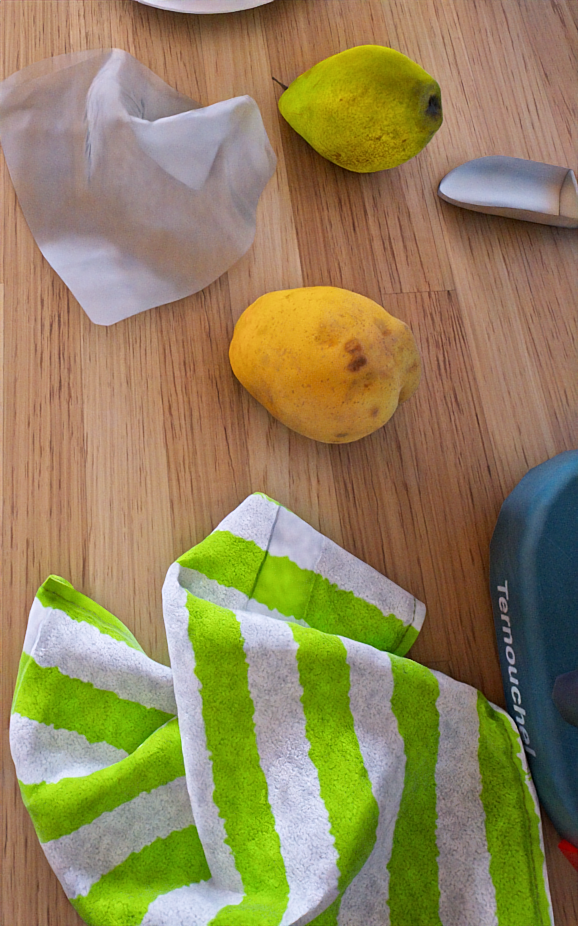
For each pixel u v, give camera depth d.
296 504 0.349
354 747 0.291
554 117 0.427
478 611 0.332
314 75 0.383
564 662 0.290
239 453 0.358
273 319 0.323
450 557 0.341
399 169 0.415
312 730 0.292
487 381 0.371
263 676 0.298
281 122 0.426
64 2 0.457
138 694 0.309
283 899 0.269
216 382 0.371
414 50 0.444
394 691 0.306
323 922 0.281
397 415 0.365
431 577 0.338
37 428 0.362
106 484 0.353
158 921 0.266
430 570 0.339
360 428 0.310
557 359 0.375
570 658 0.291
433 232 0.400
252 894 0.278
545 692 0.287
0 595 0.335
